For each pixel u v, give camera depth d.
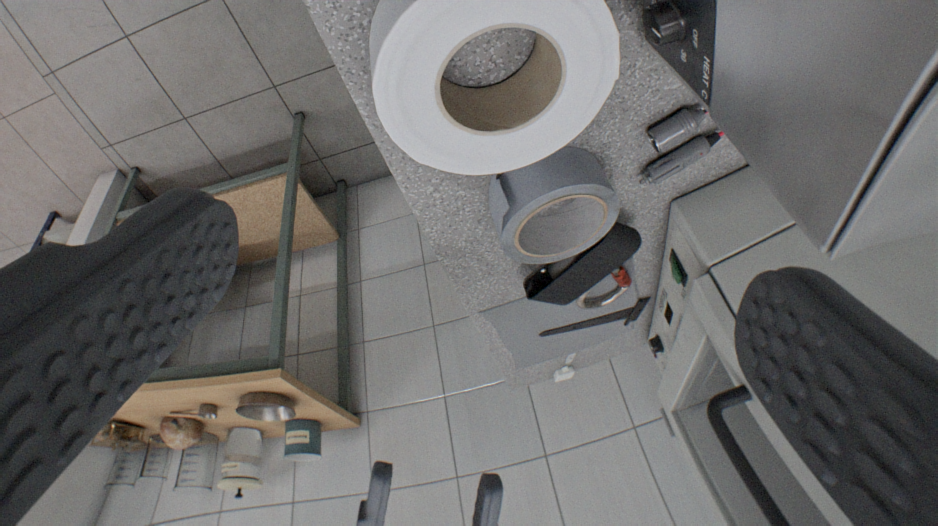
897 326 0.290
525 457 0.812
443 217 0.428
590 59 0.280
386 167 1.643
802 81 0.160
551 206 0.438
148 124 1.442
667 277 0.521
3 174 1.503
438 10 0.252
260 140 1.522
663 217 0.480
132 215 0.064
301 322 1.277
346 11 0.305
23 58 1.256
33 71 1.285
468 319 1.139
